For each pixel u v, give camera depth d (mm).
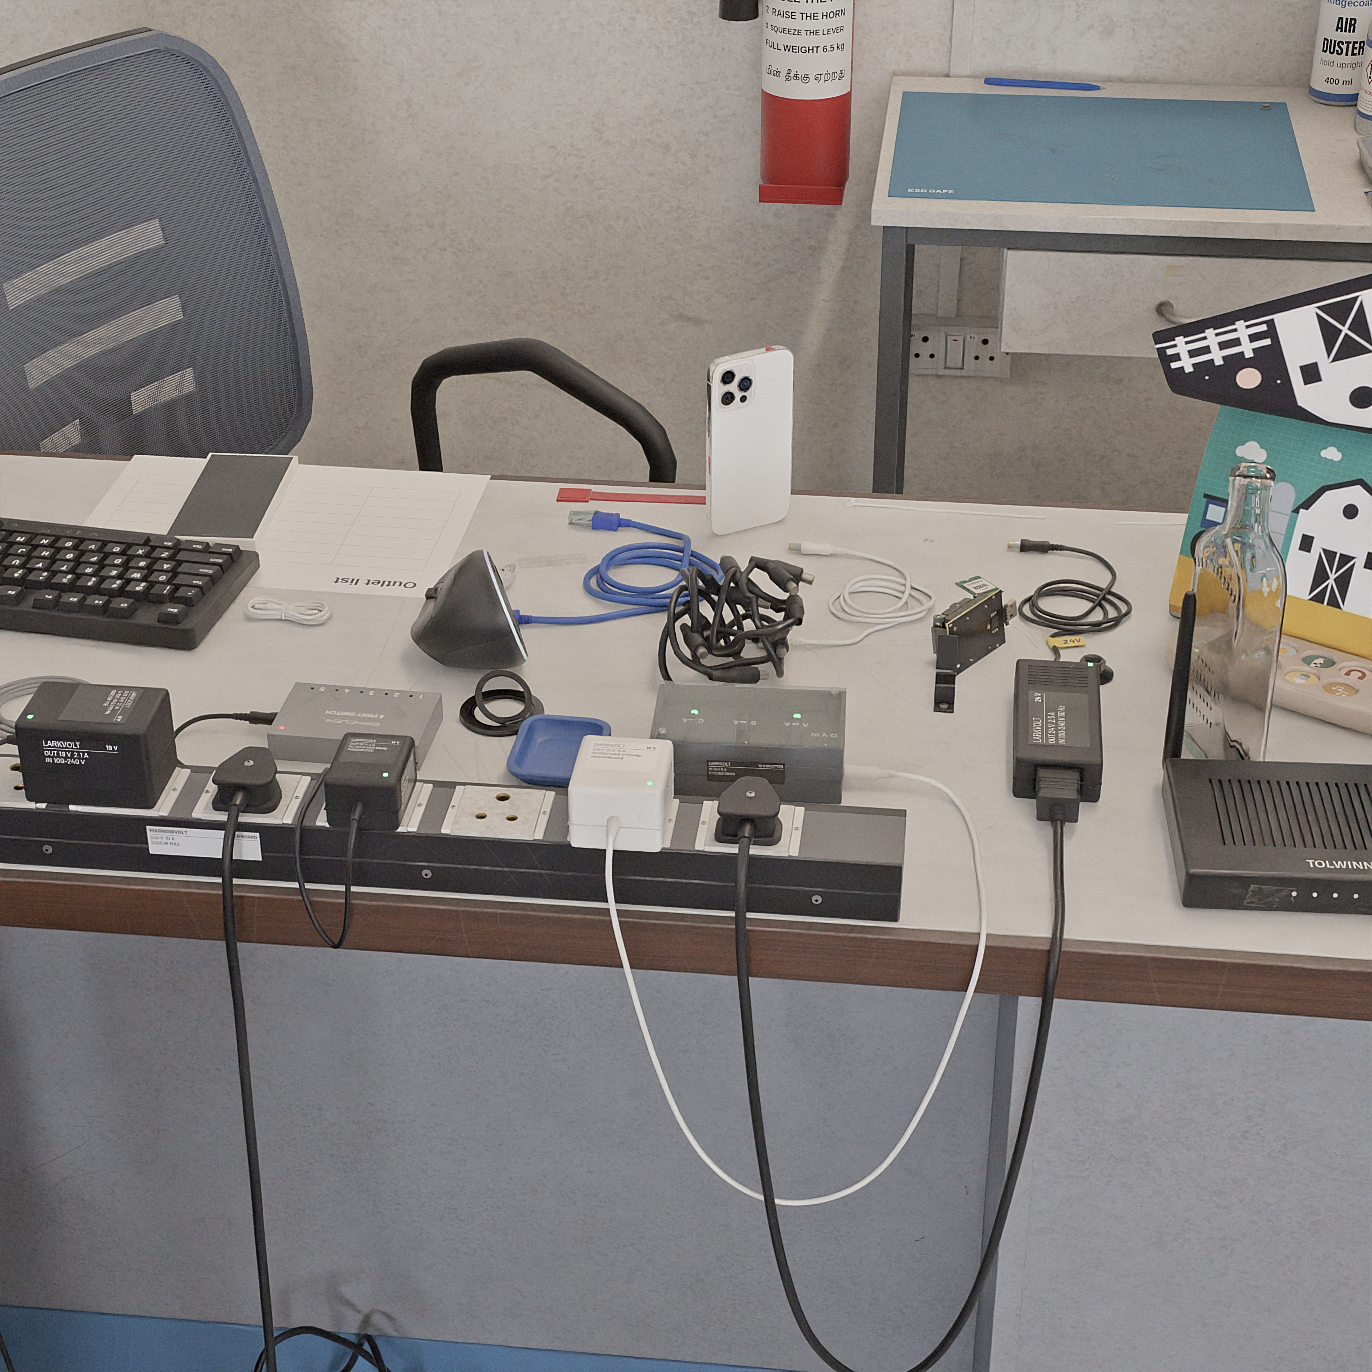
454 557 1935
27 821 1562
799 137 3008
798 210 3185
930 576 1906
